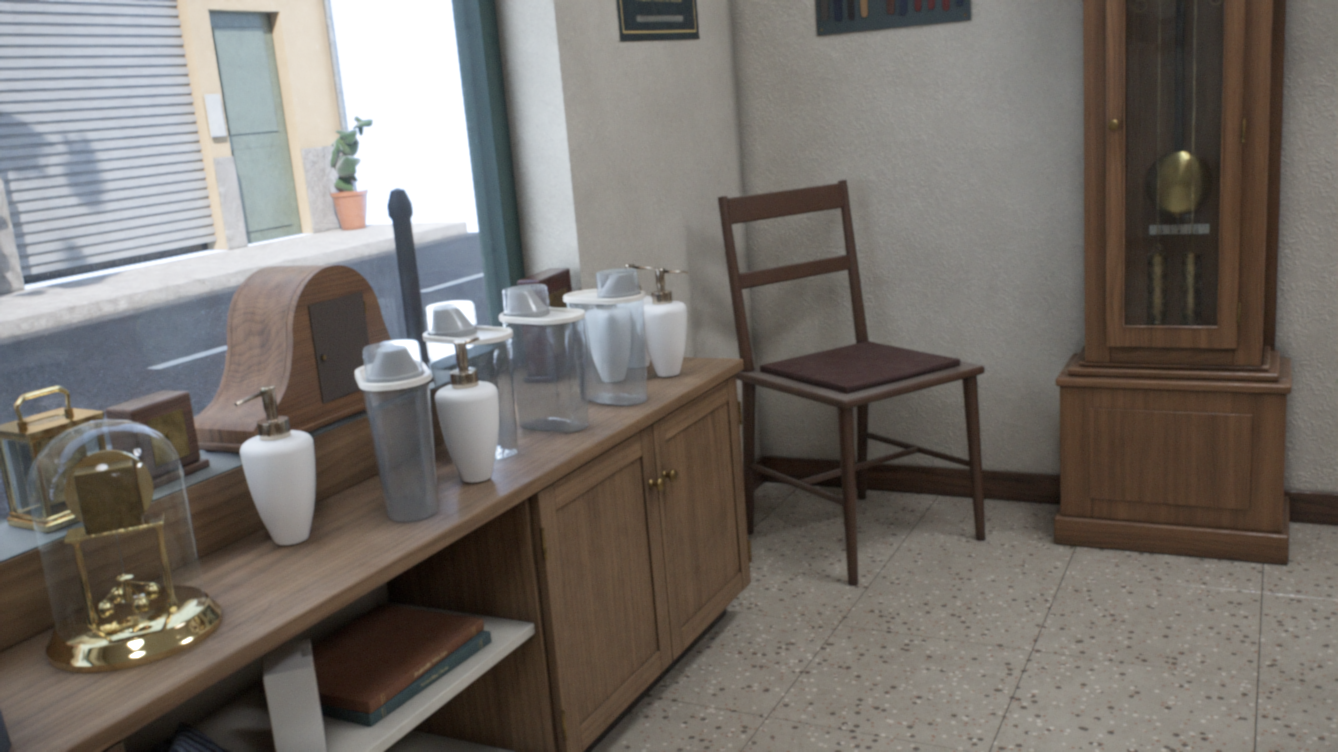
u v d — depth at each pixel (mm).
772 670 2362
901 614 2561
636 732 2173
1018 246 3019
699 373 2396
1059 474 3110
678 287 2976
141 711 1186
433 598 1973
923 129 3056
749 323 3383
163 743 1544
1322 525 2846
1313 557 2673
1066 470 2822
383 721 1617
